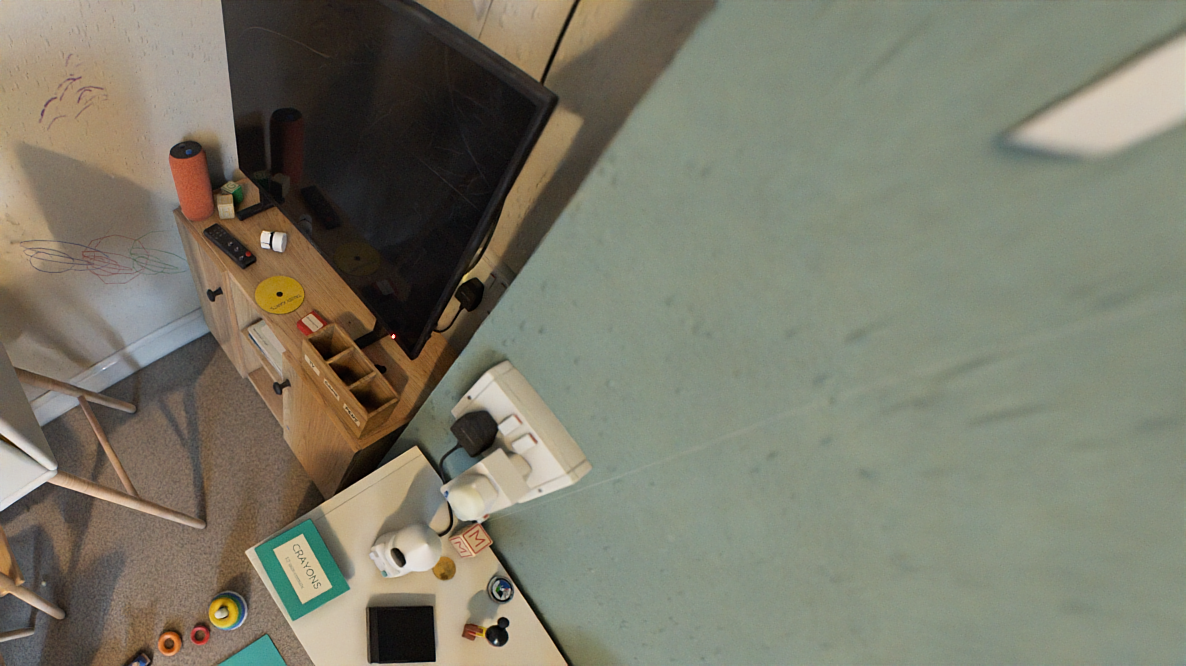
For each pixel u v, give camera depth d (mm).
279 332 733
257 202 814
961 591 140
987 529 129
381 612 484
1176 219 97
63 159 605
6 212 628
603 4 261
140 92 568
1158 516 114
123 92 554
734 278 153
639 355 226
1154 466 111
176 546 1140
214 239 768
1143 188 97
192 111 650
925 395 123
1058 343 108
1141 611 124
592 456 308
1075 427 112
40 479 609
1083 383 109
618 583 353
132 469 1191
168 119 641
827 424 147
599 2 262
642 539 301
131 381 1259
